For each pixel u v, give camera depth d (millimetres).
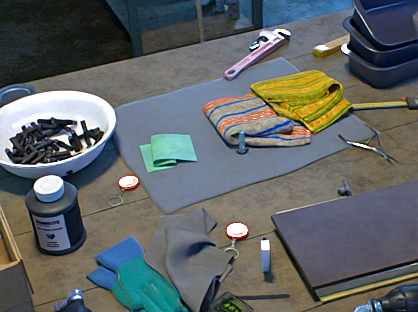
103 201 1332
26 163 1388
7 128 1481
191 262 1177
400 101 1549
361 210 1223
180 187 1352
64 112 1530
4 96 1600
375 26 1613
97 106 1488
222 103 1541
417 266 1128
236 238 1220
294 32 1864
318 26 1885
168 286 1122
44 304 1129
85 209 1316
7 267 1004
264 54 1753
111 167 1419
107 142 1492
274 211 1284
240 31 3583
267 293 1123
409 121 1496
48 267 1197
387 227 1185
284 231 1190
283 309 1094
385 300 1046
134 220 1284
